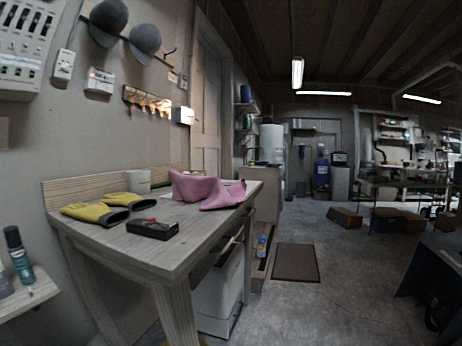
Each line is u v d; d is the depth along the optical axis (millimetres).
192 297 819
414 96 2444
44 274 322
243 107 2529
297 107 4434
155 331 836
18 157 321
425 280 763
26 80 253
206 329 829
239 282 955
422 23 1158
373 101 3756
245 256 1071
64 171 495
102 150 659
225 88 2220
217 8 1679
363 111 3776
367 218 2644
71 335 378
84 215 377
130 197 564
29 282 252
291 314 1004
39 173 399
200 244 331
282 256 1791
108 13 417
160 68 955
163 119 1042
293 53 2951
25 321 224
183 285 357
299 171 4608
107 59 602
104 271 635
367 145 3618
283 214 3194
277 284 1359
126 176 774
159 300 304
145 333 802
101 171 659
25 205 345
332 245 1930
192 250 305
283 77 4493
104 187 656
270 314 1028
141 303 823
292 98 4444
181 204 603
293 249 1920
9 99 252
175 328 311
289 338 799
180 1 994
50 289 279
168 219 457
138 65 787
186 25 1128
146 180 734
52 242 428
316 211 3264
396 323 639
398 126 3413
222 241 593
